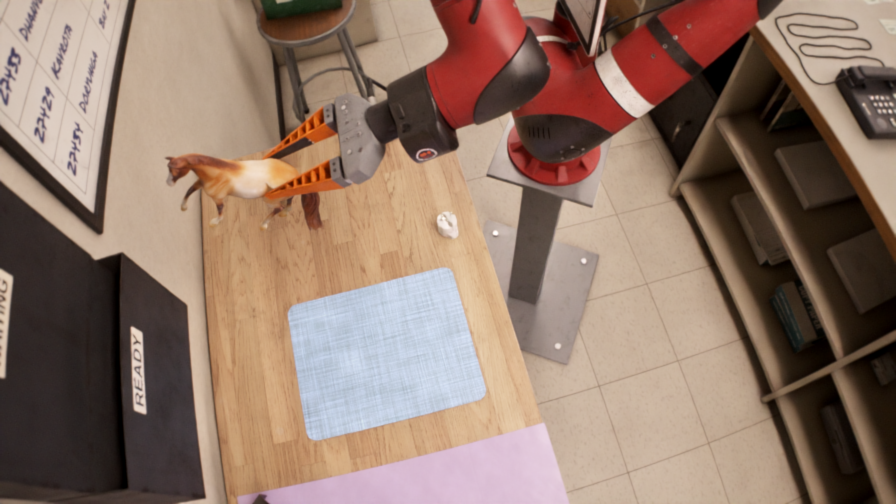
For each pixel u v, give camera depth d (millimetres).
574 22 807
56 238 461
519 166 1169
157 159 914
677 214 2063
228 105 1479
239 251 1040
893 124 1057
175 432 552
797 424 1595
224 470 862
